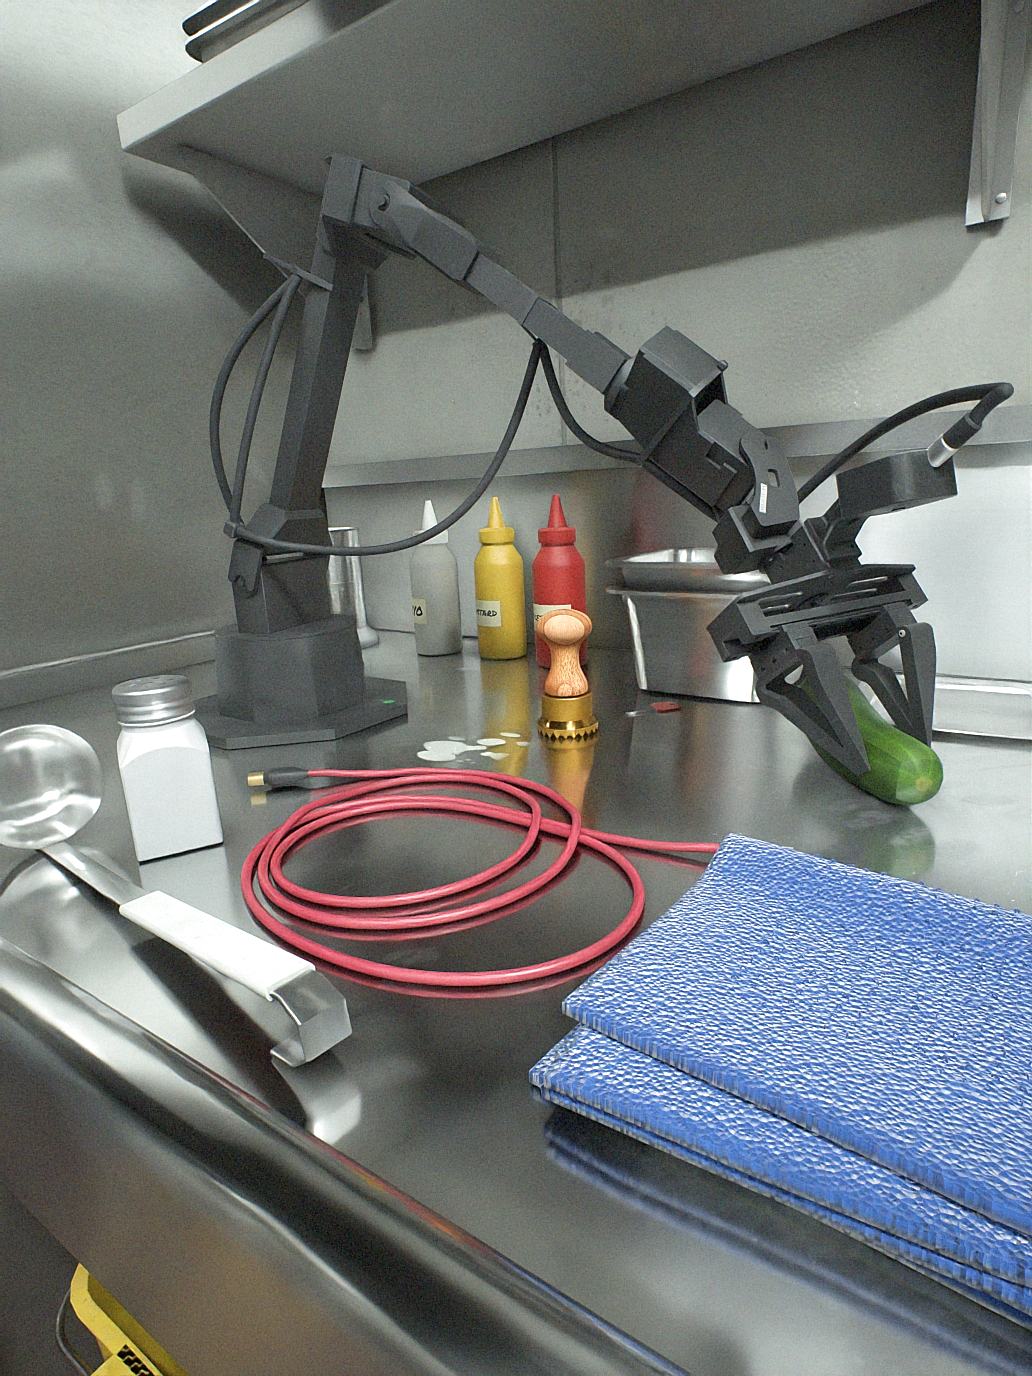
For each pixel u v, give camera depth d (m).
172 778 0.417
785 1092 0.211
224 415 0.996
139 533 0.918
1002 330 0.656
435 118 0.775
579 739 0.589
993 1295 0.171
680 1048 0.229
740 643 0.456
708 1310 0.178
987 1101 0.206
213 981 0.311
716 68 0.708
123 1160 0.199
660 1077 0.226
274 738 0.610
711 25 0.641
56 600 0.848
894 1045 0.229
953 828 0.411
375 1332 0.149
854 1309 0.176
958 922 0.279
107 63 0.837
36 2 0.776
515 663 0.862
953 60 0.632
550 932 0.333
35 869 0.417
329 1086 0.252
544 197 0.858
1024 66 0.608
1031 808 0.431
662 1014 0.245
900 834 0.407
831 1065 0.221
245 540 0.623
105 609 0.894
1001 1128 0.196
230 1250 0.174
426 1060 0.261
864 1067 0.220
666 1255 0.191
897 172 0.671
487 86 0.719
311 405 0.606
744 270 0.759
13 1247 0.879
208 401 0.975
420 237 0.508
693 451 0.505
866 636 0.489
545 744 0.581
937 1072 0.217
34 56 0.779
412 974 0.301
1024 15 0.594
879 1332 0.171
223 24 0.765
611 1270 0.188
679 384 0.477
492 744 0.586
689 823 0.433
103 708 0.755
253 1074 0.259
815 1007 0.248
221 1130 0.192
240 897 0.376
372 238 0.570
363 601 1.011
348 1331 0.152
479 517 0.981
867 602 0.471
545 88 0.728
